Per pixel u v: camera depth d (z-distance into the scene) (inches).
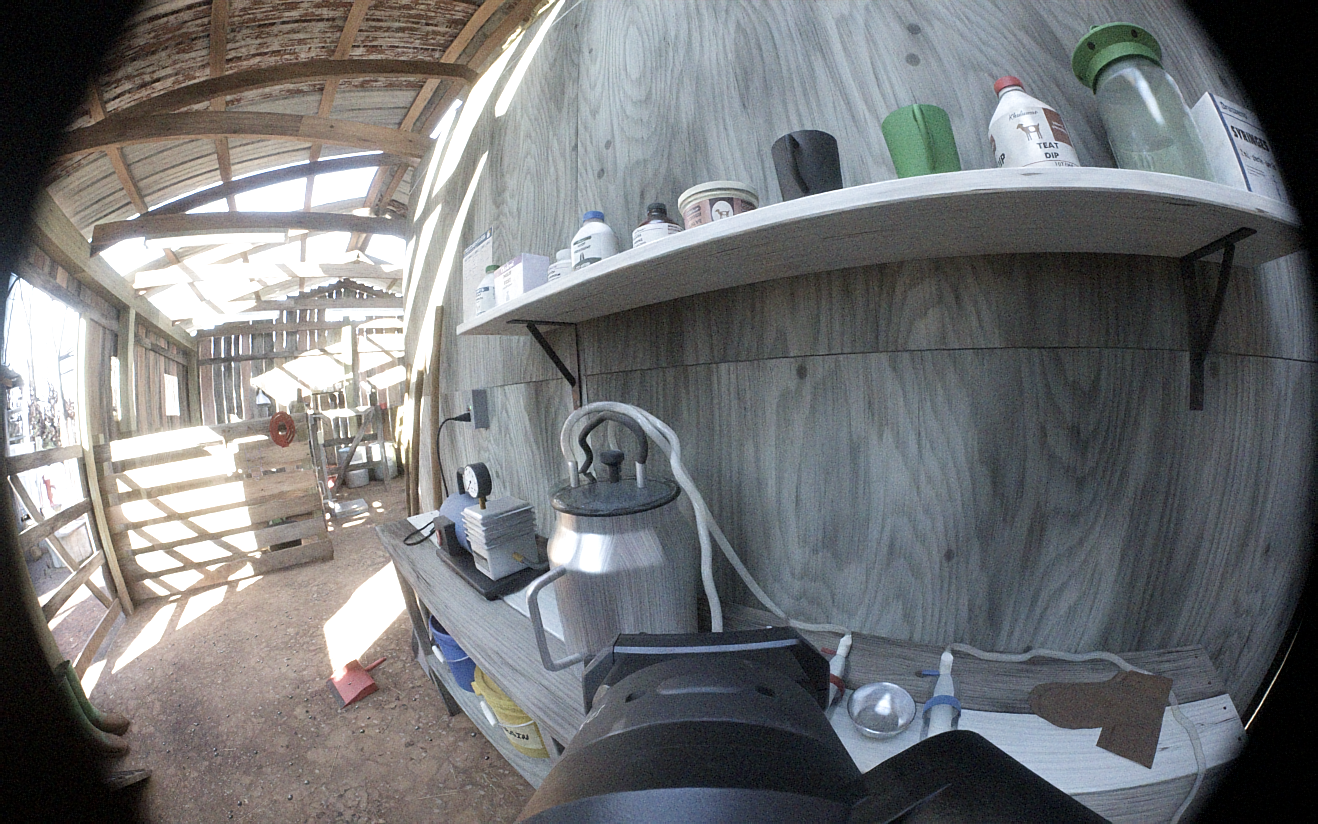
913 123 8.79
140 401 52.44
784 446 20.38
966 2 8.30
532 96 31.46
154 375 64.35
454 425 48.97
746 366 21.25
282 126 33.35
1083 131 7.32
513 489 39.78
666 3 19.91
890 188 9.14
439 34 50.89
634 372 26.55
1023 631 12.23
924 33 10.79
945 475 15.12
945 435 15.00
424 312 54.05
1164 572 6.73
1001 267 12.20
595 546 14.78
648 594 14.74
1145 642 6.79
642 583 14.61
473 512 25.30
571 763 2.31
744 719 2.55
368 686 41.68
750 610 22.29
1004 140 7.62
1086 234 7.63
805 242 13.47
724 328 21.80
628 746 2.29
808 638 18.59
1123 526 8.89
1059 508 11.37
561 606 15.89
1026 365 12.14
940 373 14.86
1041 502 12.01
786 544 20.87
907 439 16.20
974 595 14.18
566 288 18.82
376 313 162.39
